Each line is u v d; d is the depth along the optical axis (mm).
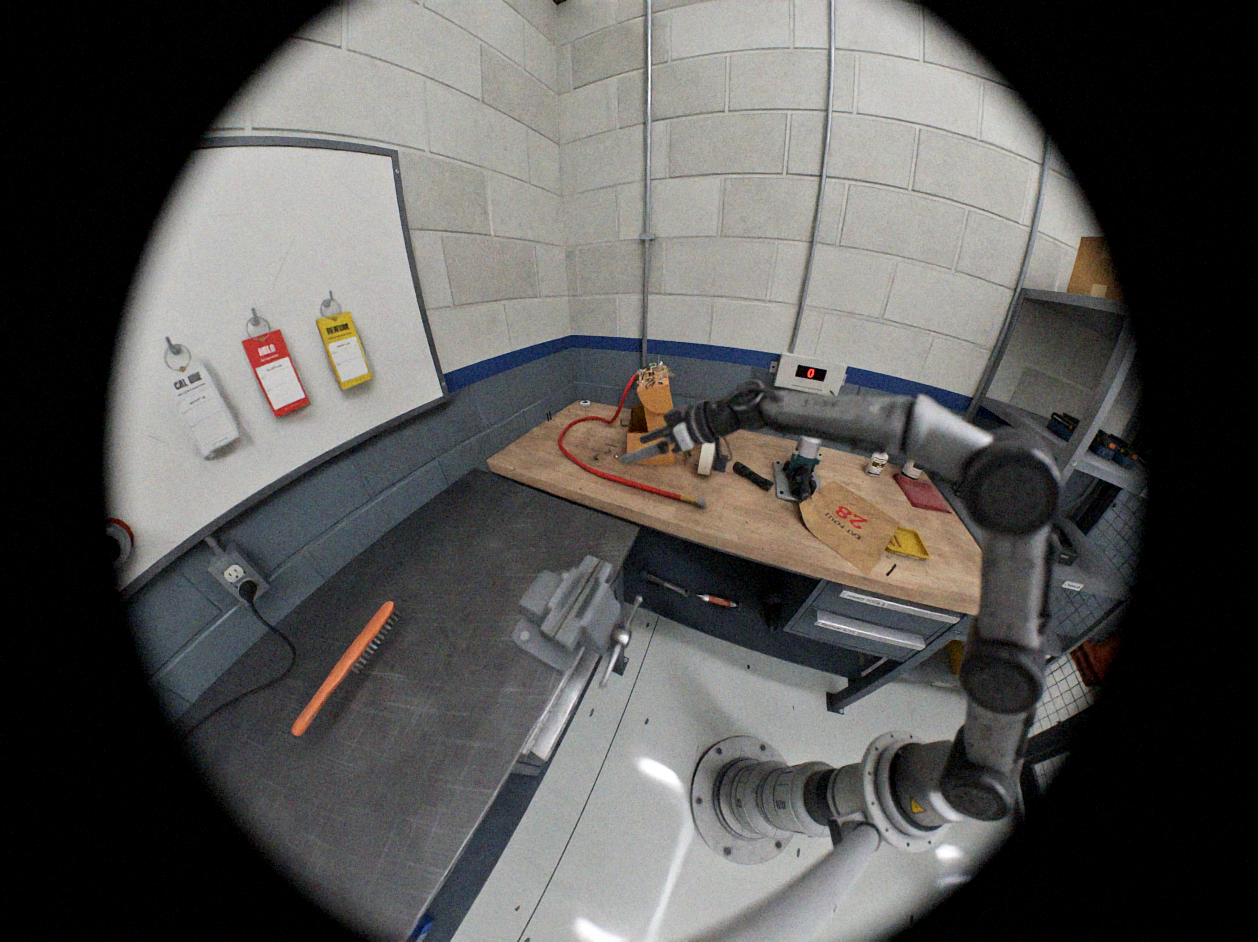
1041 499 102
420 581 518
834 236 663
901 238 572
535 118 681
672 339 1065
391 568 538
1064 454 315
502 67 497
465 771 267
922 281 597
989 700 127
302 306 348
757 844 541
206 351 219
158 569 164
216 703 204
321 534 475
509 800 587
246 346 268
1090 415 247
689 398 1166
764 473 855
